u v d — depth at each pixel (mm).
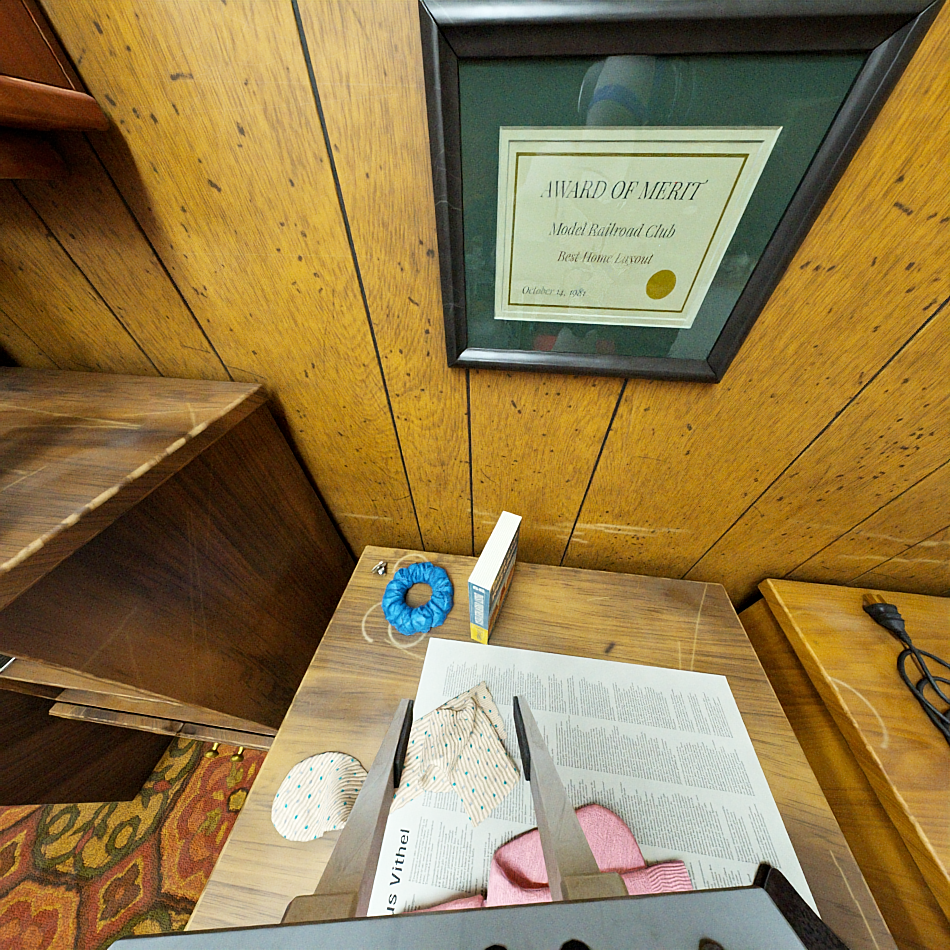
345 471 474
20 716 614
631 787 335
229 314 323
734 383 312
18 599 198
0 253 307
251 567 381
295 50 197
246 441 358
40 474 242
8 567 186
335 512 554
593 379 326
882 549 455
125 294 321
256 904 278
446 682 404
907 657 424
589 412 354
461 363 312
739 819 319
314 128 221
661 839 308
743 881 290
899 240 226
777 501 414
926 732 365
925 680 400
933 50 171
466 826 313
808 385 304
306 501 474
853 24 160
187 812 812
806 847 306
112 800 780
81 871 740
